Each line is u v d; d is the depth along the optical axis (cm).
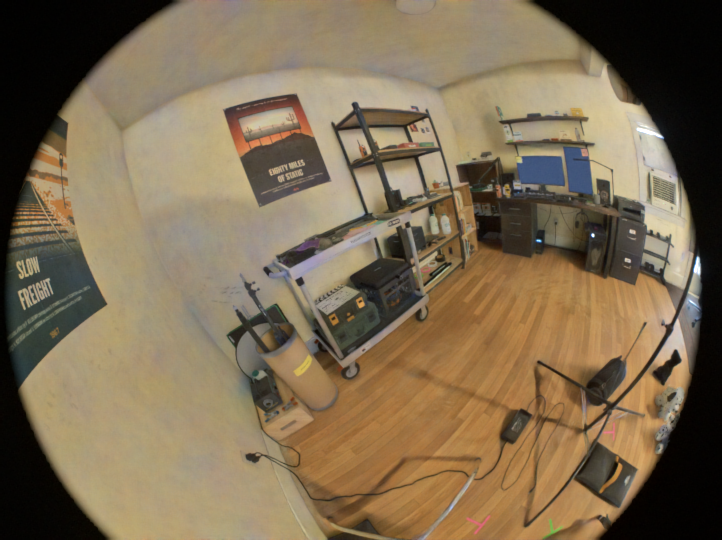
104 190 32.1
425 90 155.2
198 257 106.0
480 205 239.2
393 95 138.9
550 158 105.9
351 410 113.1
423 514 46.3
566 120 63.5
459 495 37.9
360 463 80.4
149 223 78.8
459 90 143.0
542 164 119.1
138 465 14.5
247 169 106.1
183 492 20.5
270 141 106.3
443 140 192.5
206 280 112.8
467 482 41.2
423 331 152.1
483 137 173.0
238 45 35.0
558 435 44.3
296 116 107.6
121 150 41.1
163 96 39.6
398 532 41.0
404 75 127.8
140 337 46.1
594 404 37.5
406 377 121.6
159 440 28.0
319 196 139.9
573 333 81.6
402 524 44.5
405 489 60.9
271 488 57.2
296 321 158.3
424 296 149.3
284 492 60.7
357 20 37.3
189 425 46.4
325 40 57.0
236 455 58.4
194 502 20.5
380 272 141.7
